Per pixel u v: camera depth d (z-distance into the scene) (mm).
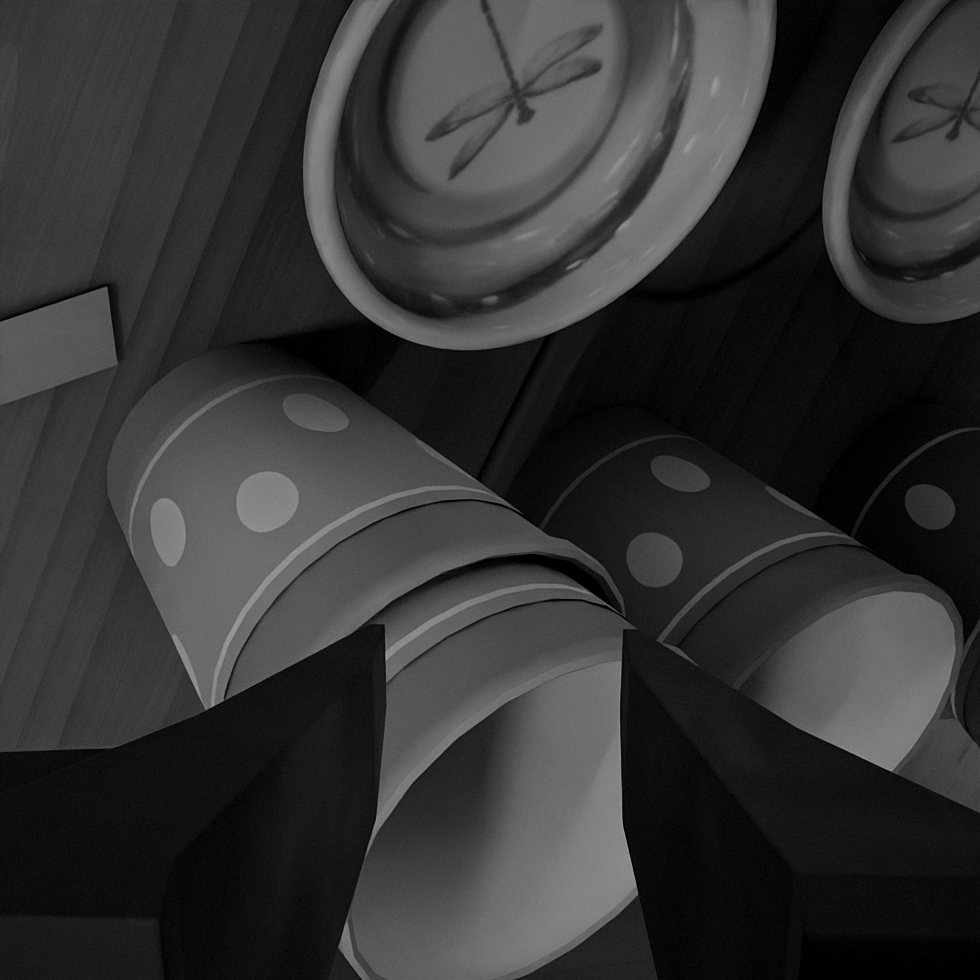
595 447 452
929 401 529
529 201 400
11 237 356
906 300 460
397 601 334
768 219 457
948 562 489
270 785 166
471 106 380
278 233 386
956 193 469
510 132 388
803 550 415
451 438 442
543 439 458
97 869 141
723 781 161
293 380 384
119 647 425
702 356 471
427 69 370
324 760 183
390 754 316
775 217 458
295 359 398
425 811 377
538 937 363
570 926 364
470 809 378
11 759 594
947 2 409
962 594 484
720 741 173
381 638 211
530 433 455
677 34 393
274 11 358
